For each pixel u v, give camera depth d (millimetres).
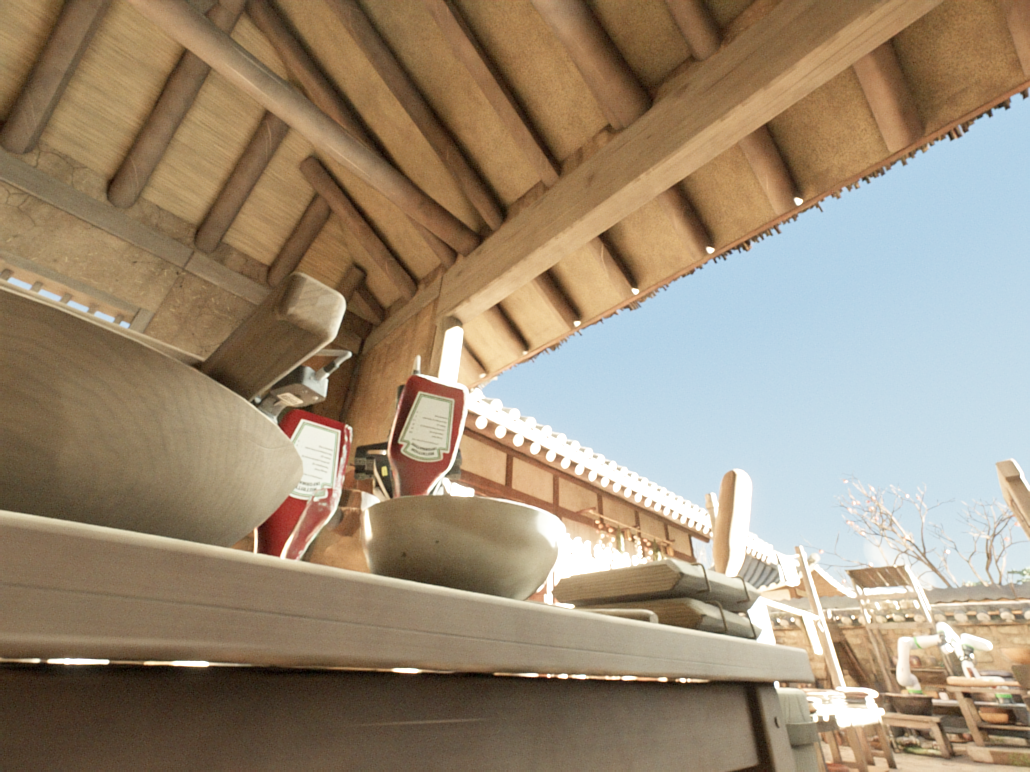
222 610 137
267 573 150
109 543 125
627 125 1966
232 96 2511
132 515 234
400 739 199
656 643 295
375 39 2215
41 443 199
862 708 3863
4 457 193
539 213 2181
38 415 196
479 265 2411
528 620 224
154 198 2551
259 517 327
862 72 1667
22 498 201
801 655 478
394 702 203
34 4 2090
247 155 2565
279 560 154
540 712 258
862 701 3883
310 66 2416
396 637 173
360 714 191
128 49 2274
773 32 1536
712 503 3638
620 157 1884
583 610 410
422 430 541
